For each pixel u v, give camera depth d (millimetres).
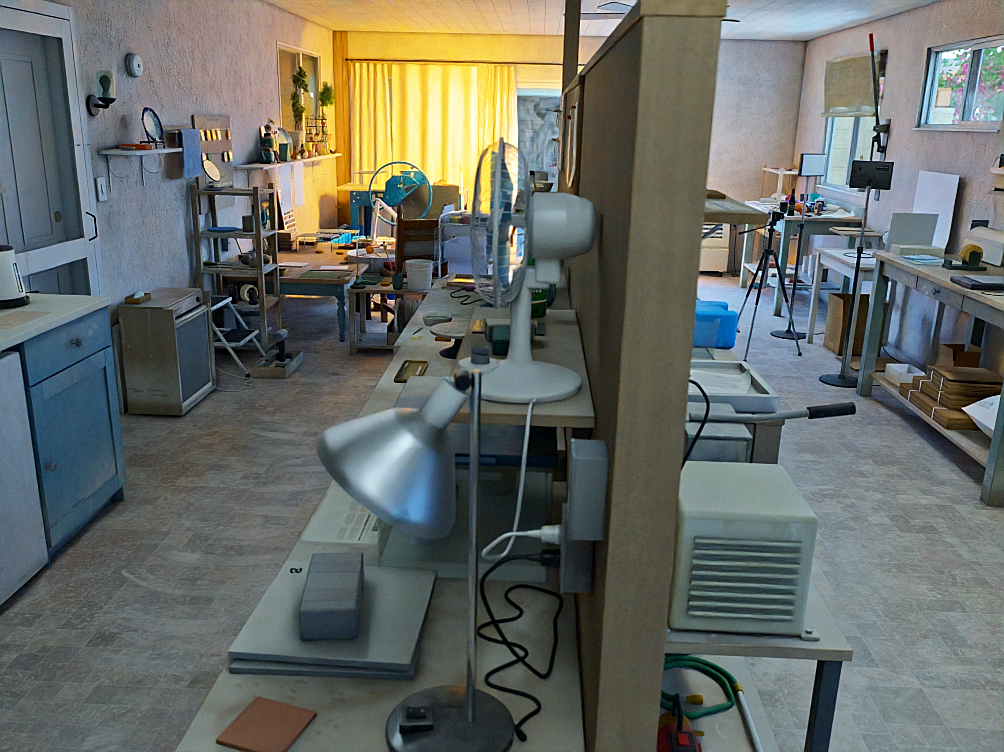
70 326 3210
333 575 1526
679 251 943
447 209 6398
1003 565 3362
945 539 3564
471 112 9418
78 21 4252
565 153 3386
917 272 4626
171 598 2990
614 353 1058
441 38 9331
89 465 3402
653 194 927
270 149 6815
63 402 3196
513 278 1380
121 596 2994
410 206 8829
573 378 1419
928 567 3332
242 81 6610
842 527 3647
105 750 2274
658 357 978
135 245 4942
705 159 914
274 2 7128
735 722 2114
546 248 1330
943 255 5093
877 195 7101
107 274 4631
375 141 9628
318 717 1304
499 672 1420
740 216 1492
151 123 4881
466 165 9623
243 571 3177
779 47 9203
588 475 1094
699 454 1892
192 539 3405
